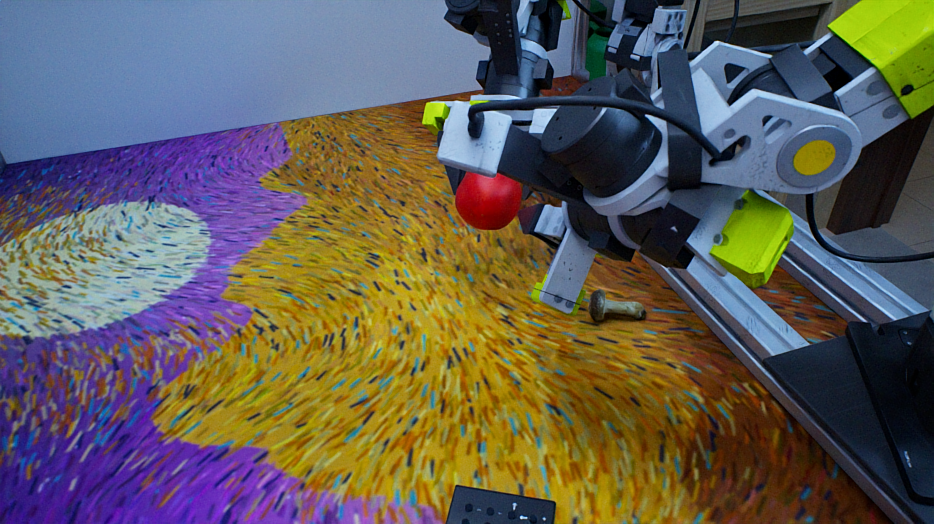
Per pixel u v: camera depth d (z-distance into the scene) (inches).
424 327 27.36
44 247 32.68
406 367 25.59
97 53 37.89
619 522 20.22
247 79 41.28
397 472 21.84
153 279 30.42
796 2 76.63
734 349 25.51
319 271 30.57
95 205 35.69
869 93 13.70
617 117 14.60
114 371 25.86
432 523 20.35
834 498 20.71
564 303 19.41
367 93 44.26
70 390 25.14
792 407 23.08
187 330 27.61
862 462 19.71
